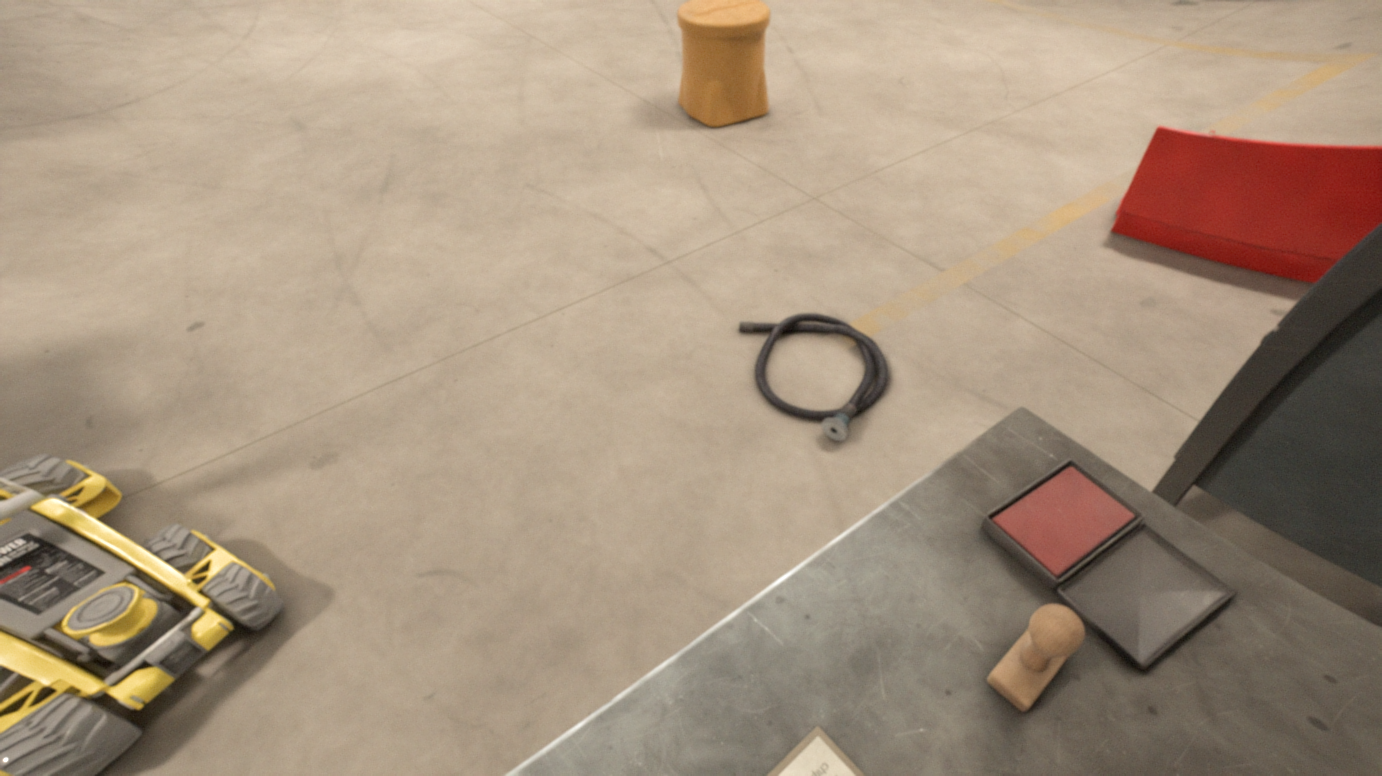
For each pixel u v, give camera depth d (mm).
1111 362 1803
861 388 1689
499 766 1148
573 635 1308
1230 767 450
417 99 3101
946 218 2309
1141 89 3022
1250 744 459
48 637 1346
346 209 2432
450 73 3313
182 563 1315
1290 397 1155
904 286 2050
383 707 1219
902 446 1617
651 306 2009
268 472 1601
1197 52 3271
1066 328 1902
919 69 3228
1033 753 451
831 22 3716
